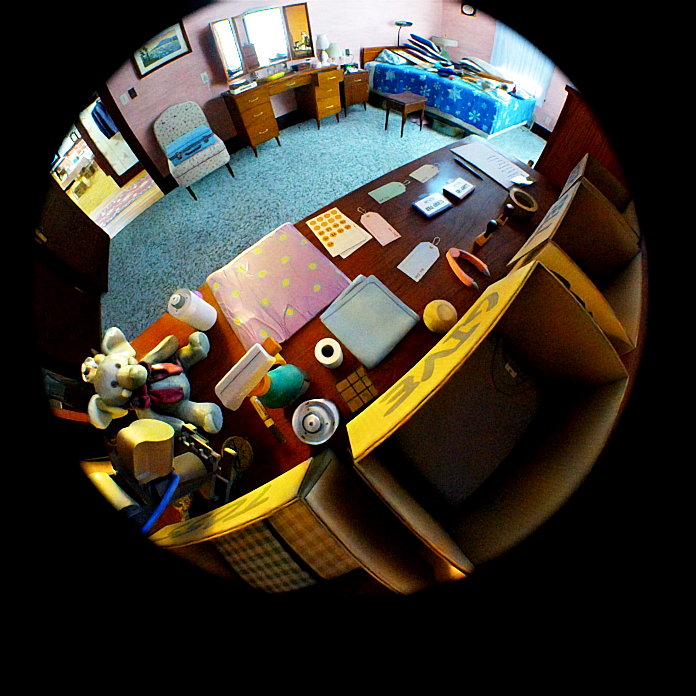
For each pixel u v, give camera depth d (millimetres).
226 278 524
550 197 596
